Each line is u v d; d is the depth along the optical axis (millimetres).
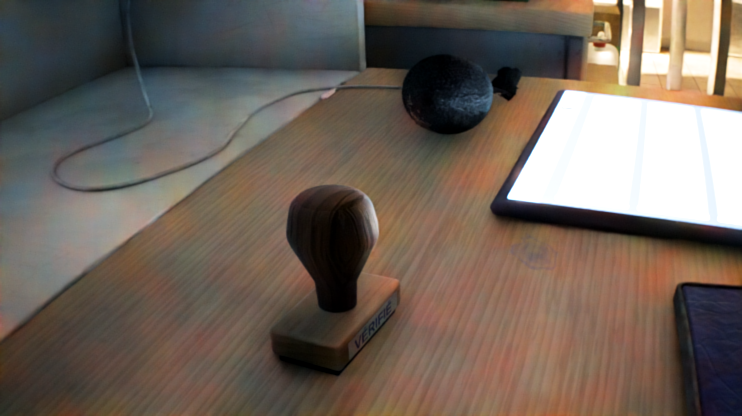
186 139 491
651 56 4111
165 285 306
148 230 358
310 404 231
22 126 548
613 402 223
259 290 301
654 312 272
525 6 675
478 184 400
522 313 277
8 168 454
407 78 469
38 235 355
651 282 294
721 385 211
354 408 228
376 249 332
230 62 696
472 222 355
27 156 475
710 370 219
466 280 303
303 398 234
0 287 304
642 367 239
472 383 238
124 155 466
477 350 256
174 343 265
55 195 406
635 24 1677
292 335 242
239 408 229
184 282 308
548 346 256
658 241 328
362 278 276
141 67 724
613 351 250
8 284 307
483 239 338
